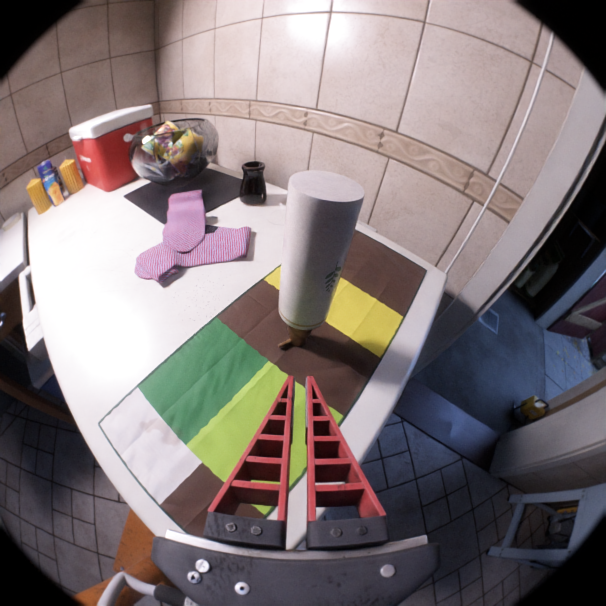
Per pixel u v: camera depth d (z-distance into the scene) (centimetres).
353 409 26.6
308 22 30.1
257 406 25.8
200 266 38.2
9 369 83.6
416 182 44.9
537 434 69.6
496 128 26.8
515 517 59.0
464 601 38.1
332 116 45.7
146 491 17.5
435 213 46.5
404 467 91.9
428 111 33.2
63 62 28.4
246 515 18.1
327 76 39.0
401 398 114.0
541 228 30.5
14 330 59.6
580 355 141.7
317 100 44.8
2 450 52.4
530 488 69.3
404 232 54.6
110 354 26.7
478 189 36.8
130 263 37.3
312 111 47.4
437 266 53.9
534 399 95.0
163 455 20.5
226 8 32.5
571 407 57.4
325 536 6.8
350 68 35.1
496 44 15.6
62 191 55.0
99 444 19.3
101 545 47.9
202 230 43.0
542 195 27.1
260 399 26.3
